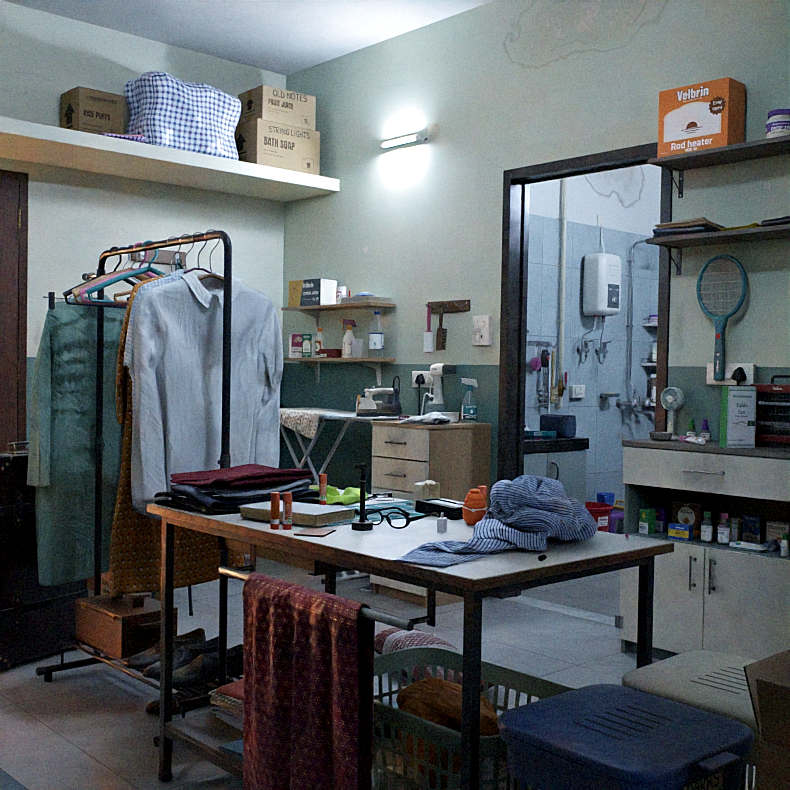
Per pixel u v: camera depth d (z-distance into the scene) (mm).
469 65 4980
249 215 6000
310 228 5969
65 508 3496
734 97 3782
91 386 3563
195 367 2954
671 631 3738
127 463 2949
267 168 5420
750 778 2032
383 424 4779
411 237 5303
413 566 1847
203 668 2965
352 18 5134
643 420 6965
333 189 5733
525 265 4857
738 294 3840
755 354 3842
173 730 2579
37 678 3467
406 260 5332
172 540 2613
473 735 1784
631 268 6750
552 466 5545
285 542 2150
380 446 4805
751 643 3498
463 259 5014
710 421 3987
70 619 3790
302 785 1972
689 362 4057
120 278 3205
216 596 4768
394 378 5138
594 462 6593
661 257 4142
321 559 2104
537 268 6138
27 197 5084
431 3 4906
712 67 3976
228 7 5010
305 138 5661
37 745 2855
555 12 4570
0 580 3499
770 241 3795
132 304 2902
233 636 4059
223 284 2907
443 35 5117
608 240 6625
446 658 2504
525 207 4828
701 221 3825
